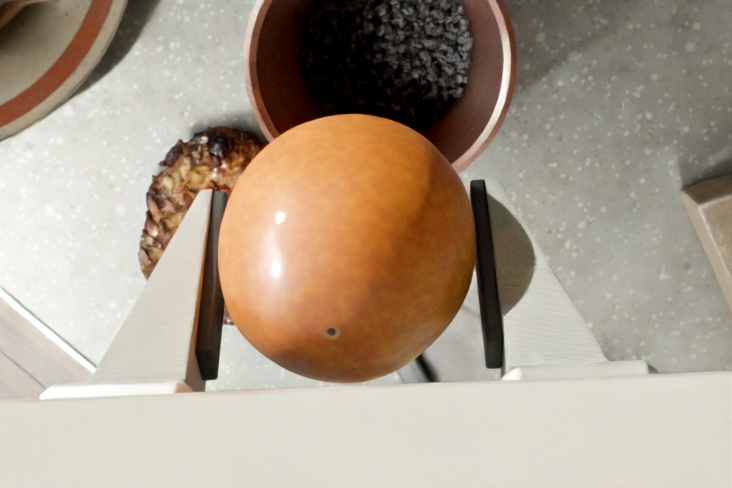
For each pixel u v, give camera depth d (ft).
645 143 1.432
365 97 1.357
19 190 1.490
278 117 1.243
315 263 0.433
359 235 0.434
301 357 0.450
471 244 0.473
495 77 1.238
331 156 0.451
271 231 0.440
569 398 0.339
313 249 0.433
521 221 0.498
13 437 0.340
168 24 1.428
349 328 0.439
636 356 1.499
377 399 0.342
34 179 1.485
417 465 0.326
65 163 1.478
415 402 0.341
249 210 0.452
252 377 1.535
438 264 0.448
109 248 1.502
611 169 1.442
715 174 1.436
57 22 1.377
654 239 1.460
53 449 0.336
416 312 0.447
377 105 1.352
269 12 1.203
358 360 0.449
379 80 1.359
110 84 1.450
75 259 1.508
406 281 0.439
